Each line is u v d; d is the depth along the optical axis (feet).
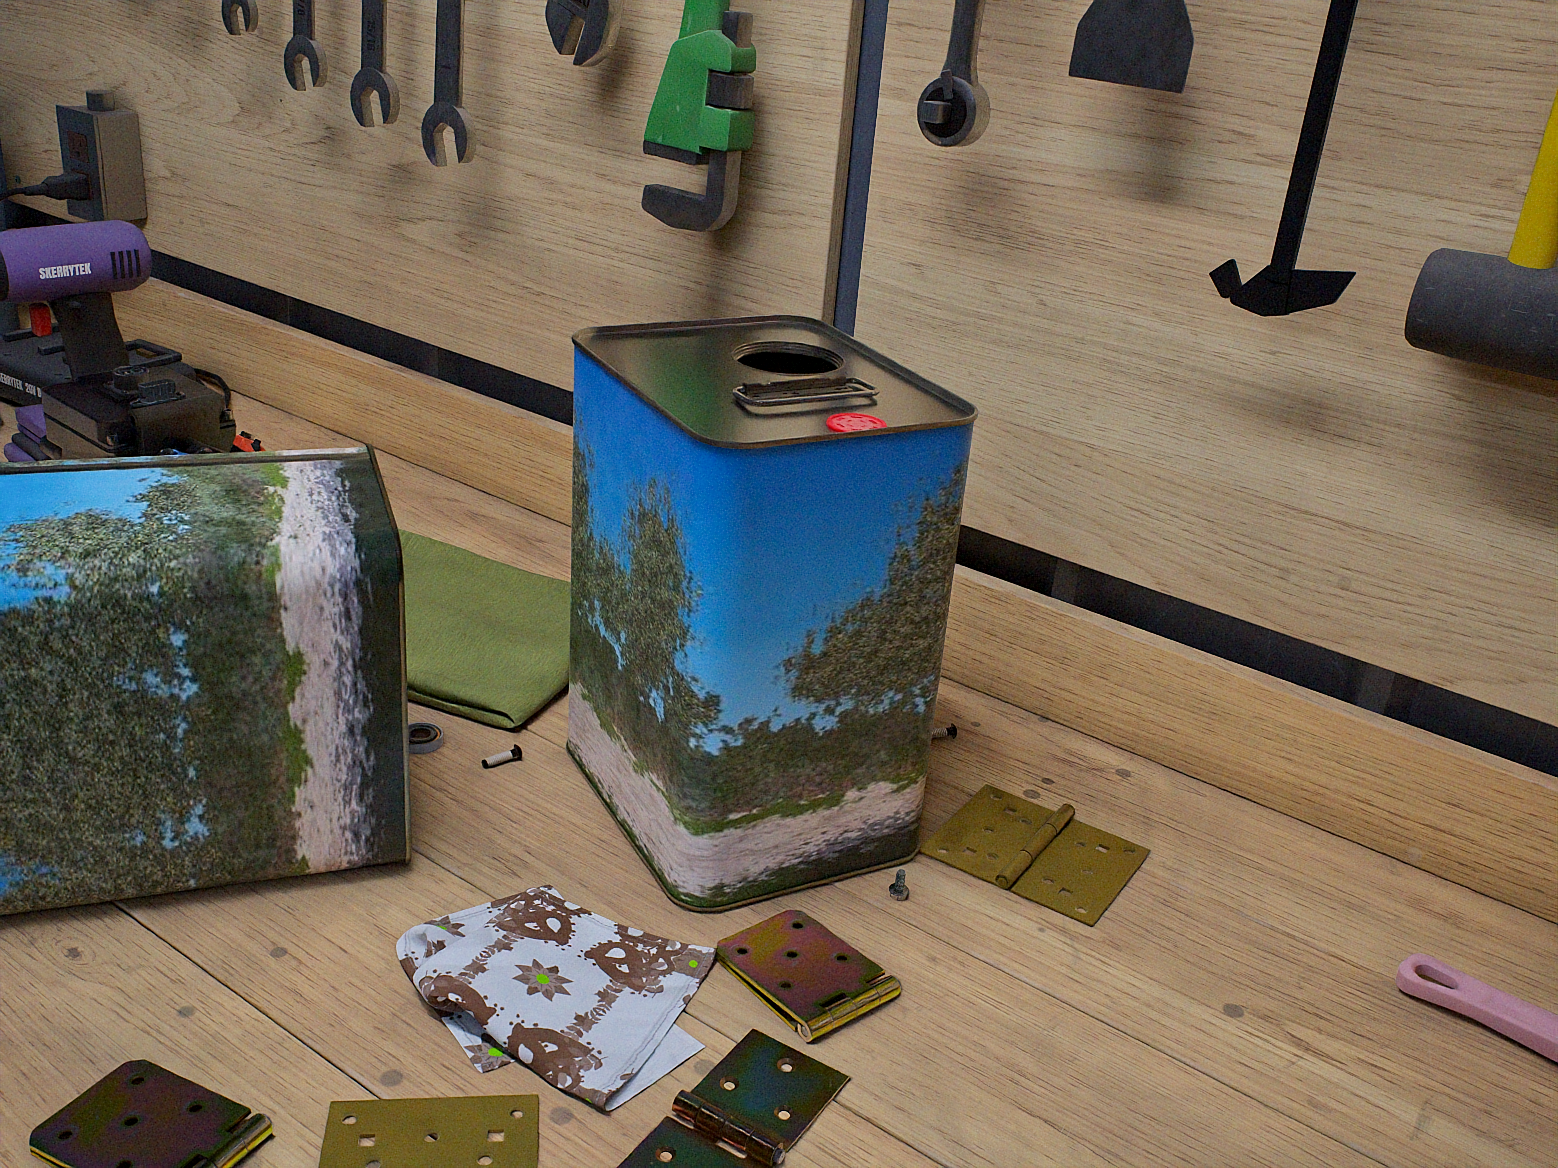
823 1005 2.664
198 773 2.689
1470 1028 2.795
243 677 2.640
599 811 3.201
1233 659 3.500
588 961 2.733
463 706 3.478
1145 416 3.310
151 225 5.362
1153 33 2.887
